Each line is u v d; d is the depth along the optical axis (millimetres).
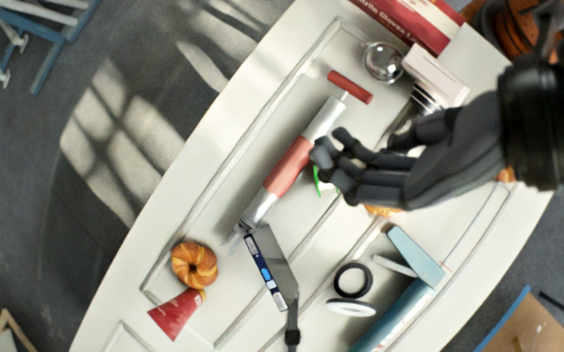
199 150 686
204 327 690
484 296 589
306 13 648
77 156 1609
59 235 1645
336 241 643
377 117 629
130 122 1546
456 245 573
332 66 641
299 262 655
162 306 554
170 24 1511
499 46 713
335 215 641
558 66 90
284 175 613
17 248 1737
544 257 1214
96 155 1584
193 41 1489
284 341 661
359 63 633
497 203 587
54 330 1694
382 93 626
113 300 732
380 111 628
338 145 642
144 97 1532
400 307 576
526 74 96
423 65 492
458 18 534
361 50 631
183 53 1497
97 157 1583
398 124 619
